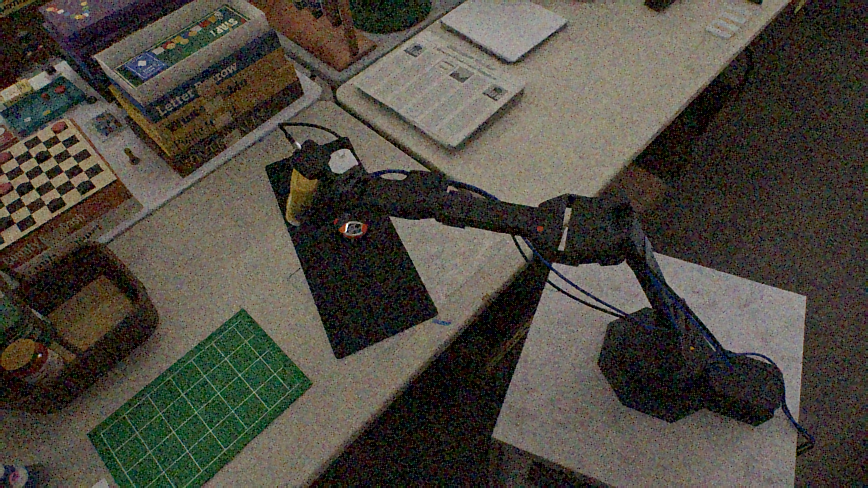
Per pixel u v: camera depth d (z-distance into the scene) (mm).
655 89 1461
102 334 1117
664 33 1590
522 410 977
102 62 1260
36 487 969
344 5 1463
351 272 1195
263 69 1398
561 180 1306
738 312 1056
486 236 1229
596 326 1058
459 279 1171
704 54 1527
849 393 1700
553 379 1005
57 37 1504
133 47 1332
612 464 917
